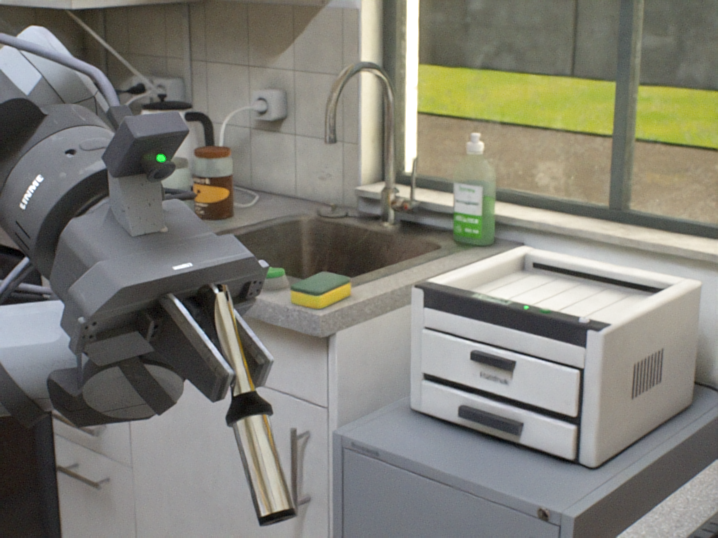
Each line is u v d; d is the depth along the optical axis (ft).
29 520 8.933
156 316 2.057
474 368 6.361
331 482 6.838
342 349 6.627
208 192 8.239
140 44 10.074
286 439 7.016
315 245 8.611
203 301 2.120
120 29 10.207
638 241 7.251
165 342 2.066
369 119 8.705
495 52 43.407
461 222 7.836
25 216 2.171
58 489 8.816
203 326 2.133
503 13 42.818
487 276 6.986
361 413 6.868
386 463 6.331
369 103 8.673
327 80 8.766
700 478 4.515
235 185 9.672
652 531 4.117
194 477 7.684
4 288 3.340
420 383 6.693
